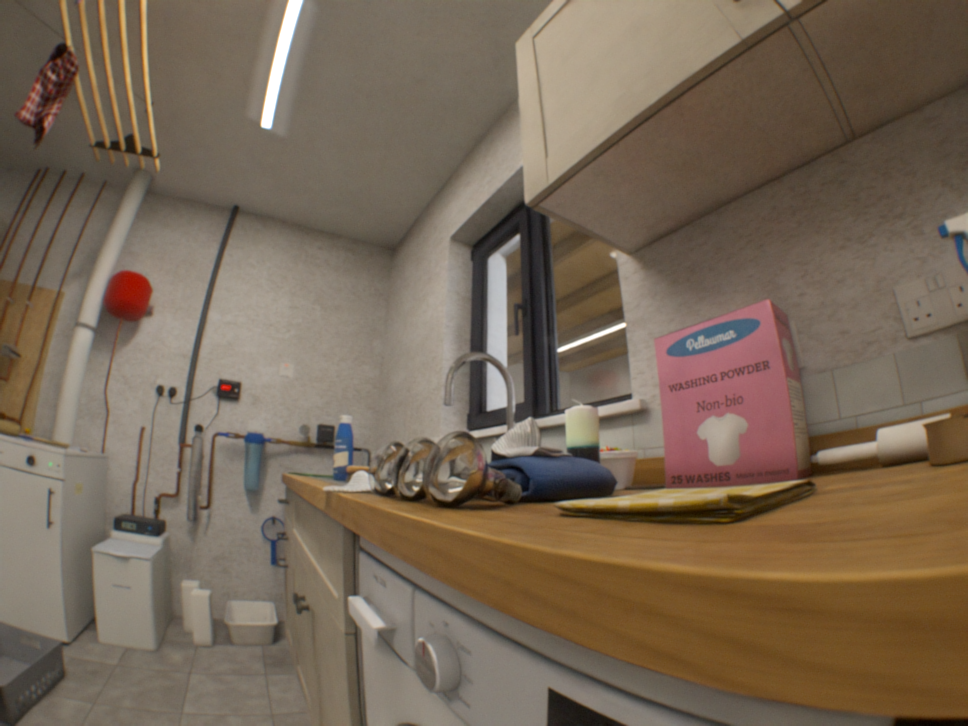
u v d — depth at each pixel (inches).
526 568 6.47
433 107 64.99
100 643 36.40
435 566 9.29
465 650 10.06
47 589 31.61
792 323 22.68
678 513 8.07
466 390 70.98
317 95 59.42
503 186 62.65
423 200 92.01
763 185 25.27
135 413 65.58
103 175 64.81
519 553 6.70
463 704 9.59
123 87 45.21
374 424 97.78
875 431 16.62
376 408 99.14
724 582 3.60
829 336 20.55
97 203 65.82
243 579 70.08
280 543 77.29
